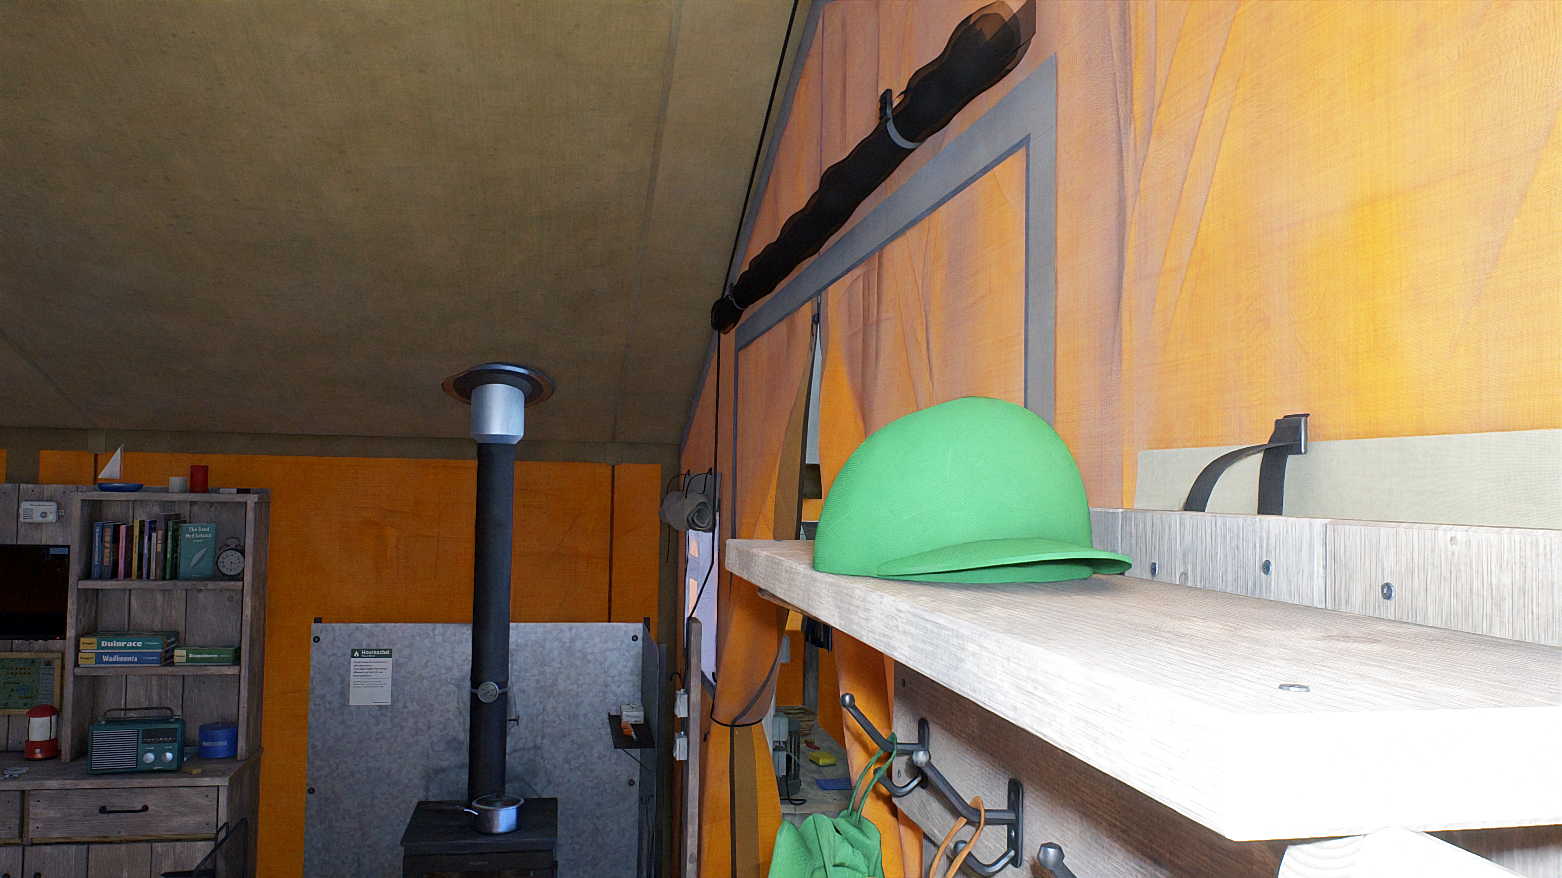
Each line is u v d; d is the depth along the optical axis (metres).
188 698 4.167
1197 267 0.872
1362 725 0.268
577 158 2.760
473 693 3.877
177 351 3.604
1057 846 0.570
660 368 3.949
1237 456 0.717
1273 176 0.779
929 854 1.066
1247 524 0.586
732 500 3.198
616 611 4.573
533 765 4.369
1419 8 0.648
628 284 3.383
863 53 1.918
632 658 4.456
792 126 2.504
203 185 2.766
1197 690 0.298
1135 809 0.630
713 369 3.695
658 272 3.322
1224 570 0.605
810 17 2.329
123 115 2.518
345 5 2.253
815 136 2.264
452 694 4.325
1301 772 0.265
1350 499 0.682
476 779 3.850
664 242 3.167
